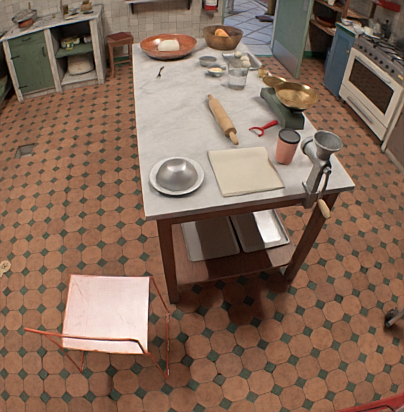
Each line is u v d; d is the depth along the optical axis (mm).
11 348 1424
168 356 1524
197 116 1451
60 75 3205
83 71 3352
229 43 1986
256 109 1523
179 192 1103
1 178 2318
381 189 2441
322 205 1077
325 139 1026
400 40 2705
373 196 2378
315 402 1358
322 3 3286
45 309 1625
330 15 3777
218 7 3481
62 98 3186
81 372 1390
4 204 2130
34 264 1818
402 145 2480
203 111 1483
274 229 1859
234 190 1135
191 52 2001
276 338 1614
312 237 1516
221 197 1120
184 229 1831
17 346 1440
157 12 3367
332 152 961
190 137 1340
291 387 1423
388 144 2677
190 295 1773
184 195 1118
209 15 3551
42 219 2062
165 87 1637
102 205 2179
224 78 1738
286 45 3679
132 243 1985
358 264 1946
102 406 1299
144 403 1338
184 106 1507
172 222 1194
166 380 1434
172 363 1499
